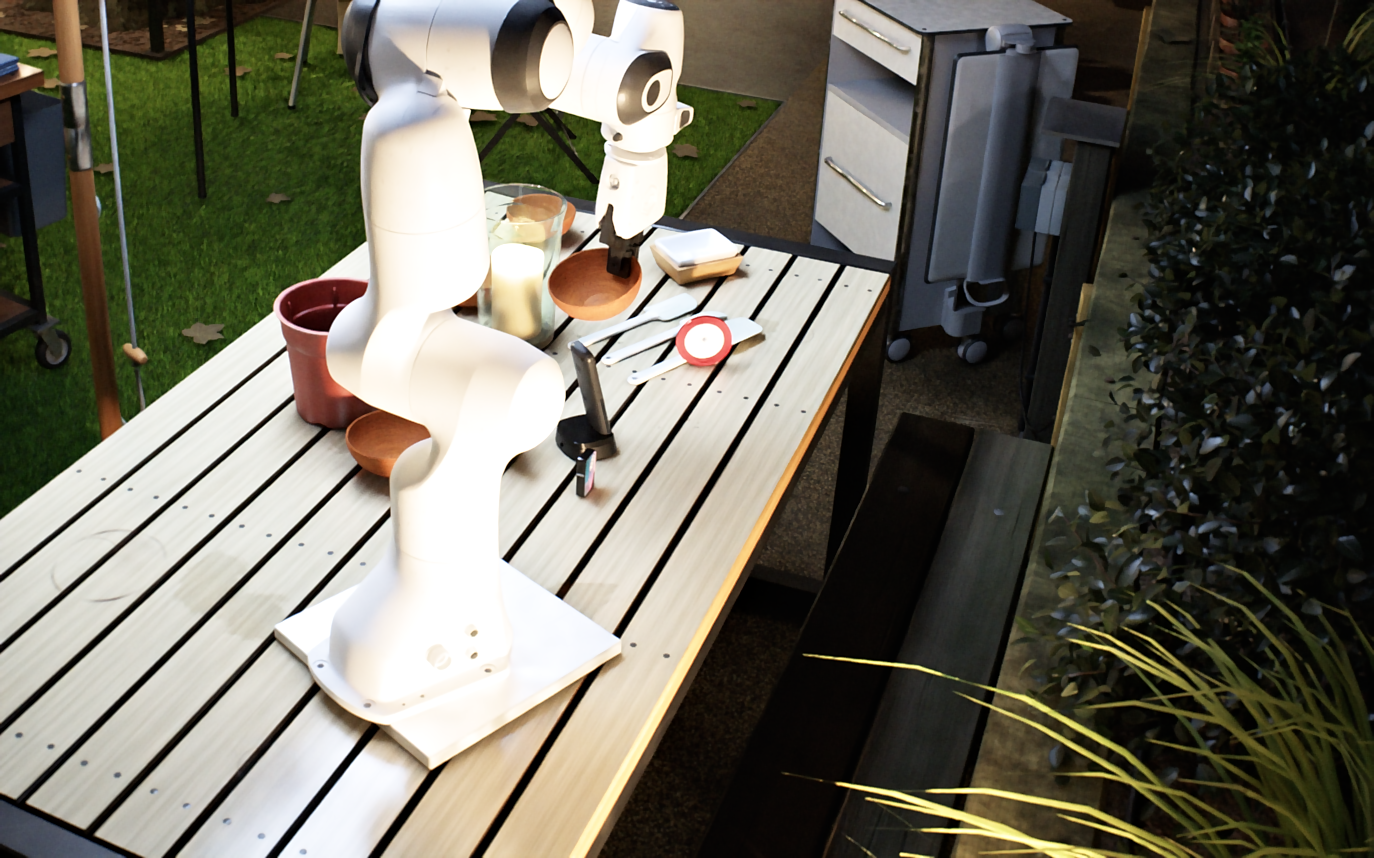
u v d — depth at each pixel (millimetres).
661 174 1882
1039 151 3507
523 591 1671
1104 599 1731
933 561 2265
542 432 1404
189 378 2091
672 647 1620
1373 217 1729
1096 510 1590
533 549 1772
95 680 1512
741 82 5661
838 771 1845
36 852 1287
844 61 3828
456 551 1487
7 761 1391
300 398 1990
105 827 1325
